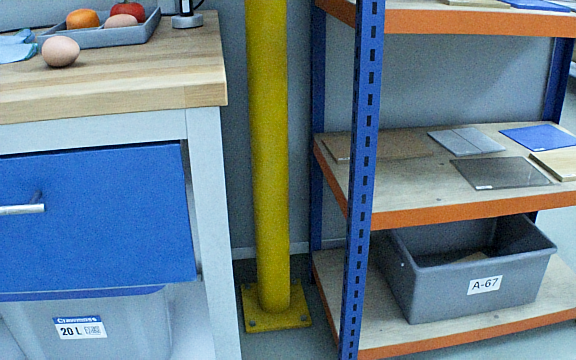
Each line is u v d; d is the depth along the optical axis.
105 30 0.721
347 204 0.936
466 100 1.318
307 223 1.420
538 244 1.182
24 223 0.581
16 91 0.530
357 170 0.863
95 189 0.576
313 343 1.237
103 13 0.949
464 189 0.986
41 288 0.629
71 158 0.553
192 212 0.837
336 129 1.298
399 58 1.234
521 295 1.171
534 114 1.374
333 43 1.190
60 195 0.572
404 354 1.191
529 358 1.145
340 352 1.095
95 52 0.705
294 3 1.131
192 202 0.868
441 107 1.316
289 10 1.137
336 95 1.254
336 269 1.359
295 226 1.418
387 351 1.102
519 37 1.254
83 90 0.519
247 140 1.273
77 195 0.575
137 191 0.586
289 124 1.271
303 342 1.240
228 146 1.272
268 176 1.132
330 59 1.208
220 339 0.721
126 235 0.612
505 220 1.339
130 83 0.536
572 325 1.237
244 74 1.192
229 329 0.714
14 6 1.021
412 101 1.295
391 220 0.927
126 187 0.581
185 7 0.852
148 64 0.616
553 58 1.280
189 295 1.201
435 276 1.082
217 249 0.645
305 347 1.224
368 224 0.920
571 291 1.224
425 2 0.827
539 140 1.218
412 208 0.926
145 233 0.615
